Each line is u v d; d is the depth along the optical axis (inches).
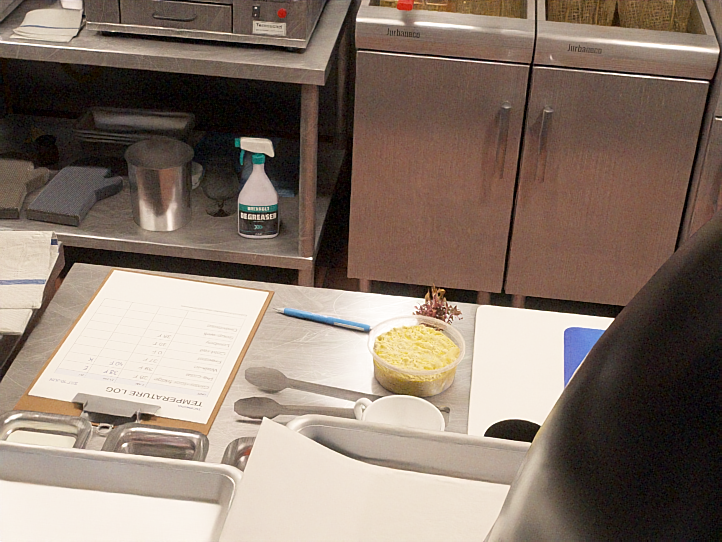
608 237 112.68
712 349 8.19
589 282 115.54
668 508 7.88
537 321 60.90
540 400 55.44
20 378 55.98
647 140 106.98
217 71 107.71
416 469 32.28
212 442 52.75
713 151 103.36
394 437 32.26
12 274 61.32
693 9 111.63
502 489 31.66
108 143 133.25
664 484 7.99
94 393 55.02
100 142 133.30
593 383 9.70
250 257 118.82
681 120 105.56
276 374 55.55
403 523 30.43
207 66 107.57
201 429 53.28
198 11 107.74
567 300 128.13
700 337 8.39
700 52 101.27
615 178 109.35
